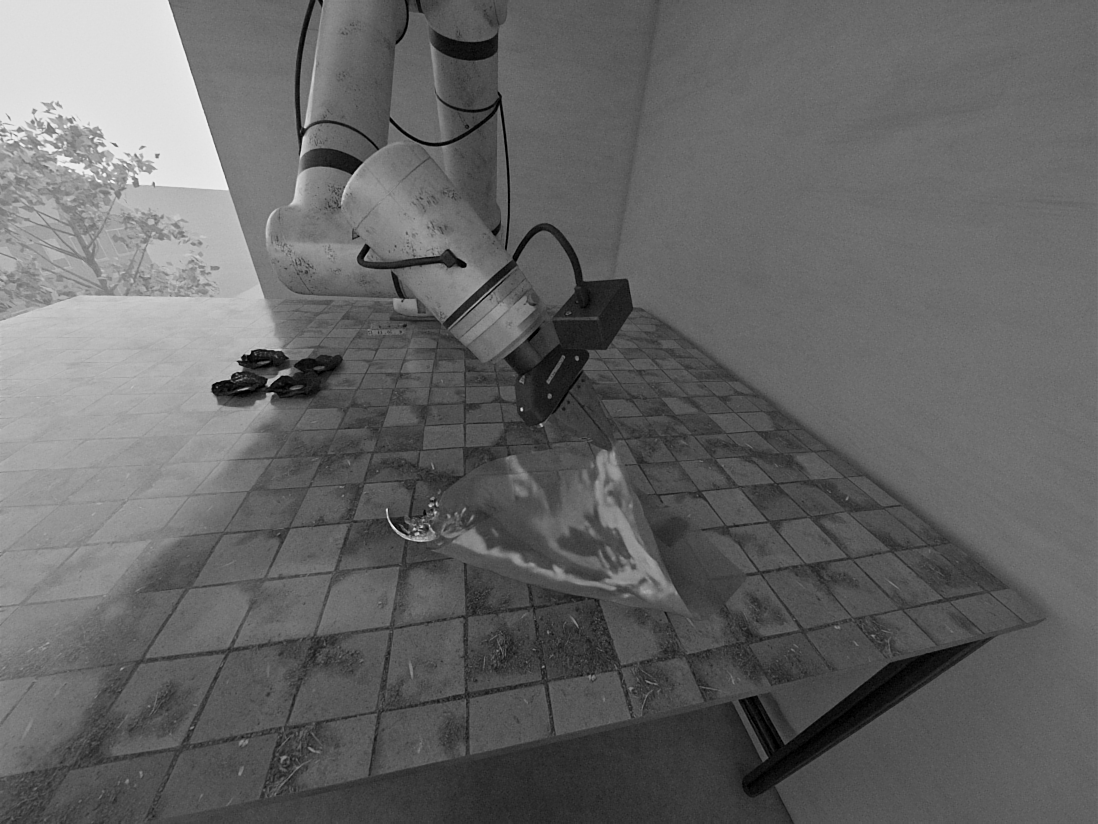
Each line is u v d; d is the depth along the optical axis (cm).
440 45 65.5
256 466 55.6
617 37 137.3
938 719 59.1
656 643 38.5
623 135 155.0
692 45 115.9
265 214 227.3
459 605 40.2
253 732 29.7
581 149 154.9
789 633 40.5
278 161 214.8
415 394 77.4
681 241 127.0
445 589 41.6
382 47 50.2
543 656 36.5
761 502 58.0
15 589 37.3
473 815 85.8
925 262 58.9
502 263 34.3
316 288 43.6
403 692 33.0
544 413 38.3
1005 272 49.9
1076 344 44.0
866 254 67.8
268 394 72.8
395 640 36.6
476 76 69.4
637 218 159.0
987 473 52.5
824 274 76.1
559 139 151.5
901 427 63.3
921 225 59.2
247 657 34.2
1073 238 43.8
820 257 76.8
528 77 138.8
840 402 73.9
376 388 78.2
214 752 28.5
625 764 95.9
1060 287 45.1
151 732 29.1
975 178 52.4
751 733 102.0
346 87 45.2
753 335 96.3
